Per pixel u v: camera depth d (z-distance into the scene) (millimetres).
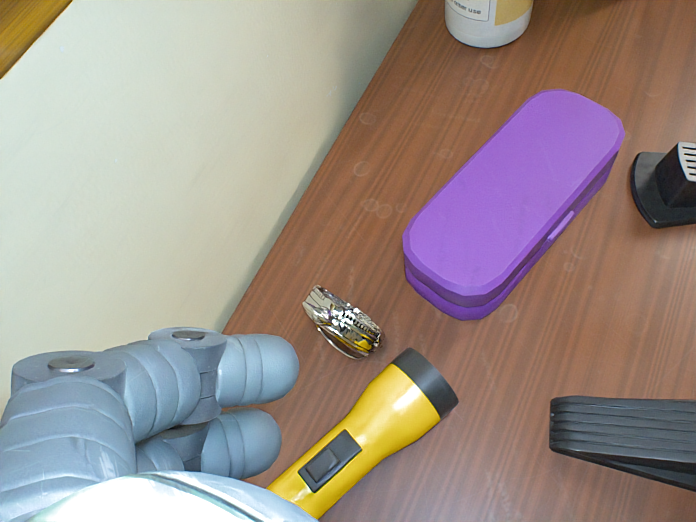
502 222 355
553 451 330
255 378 145
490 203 362
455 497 326
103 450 84
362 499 331
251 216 404
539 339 361
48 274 259
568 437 324
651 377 343
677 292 364
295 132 421
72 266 271
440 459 336
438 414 321
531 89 450
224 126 341
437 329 371
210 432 155
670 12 469
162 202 314
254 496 60
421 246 354
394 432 315
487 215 358
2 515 68
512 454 332
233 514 56
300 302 391
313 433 351
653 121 424
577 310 366
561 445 324
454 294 344
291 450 348
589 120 381
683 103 428
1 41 188
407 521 323
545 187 362
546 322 365
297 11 371
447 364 360
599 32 468
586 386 345
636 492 316
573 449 320
